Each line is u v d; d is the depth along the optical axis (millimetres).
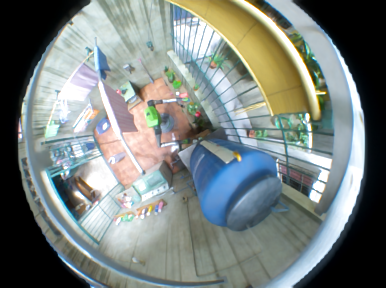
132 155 476
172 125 2610
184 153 1319
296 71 159
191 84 1661
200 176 690
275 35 115
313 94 137
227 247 498
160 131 1414
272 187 405
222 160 574
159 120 1423
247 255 337
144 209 1507
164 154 2746
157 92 2475
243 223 423
